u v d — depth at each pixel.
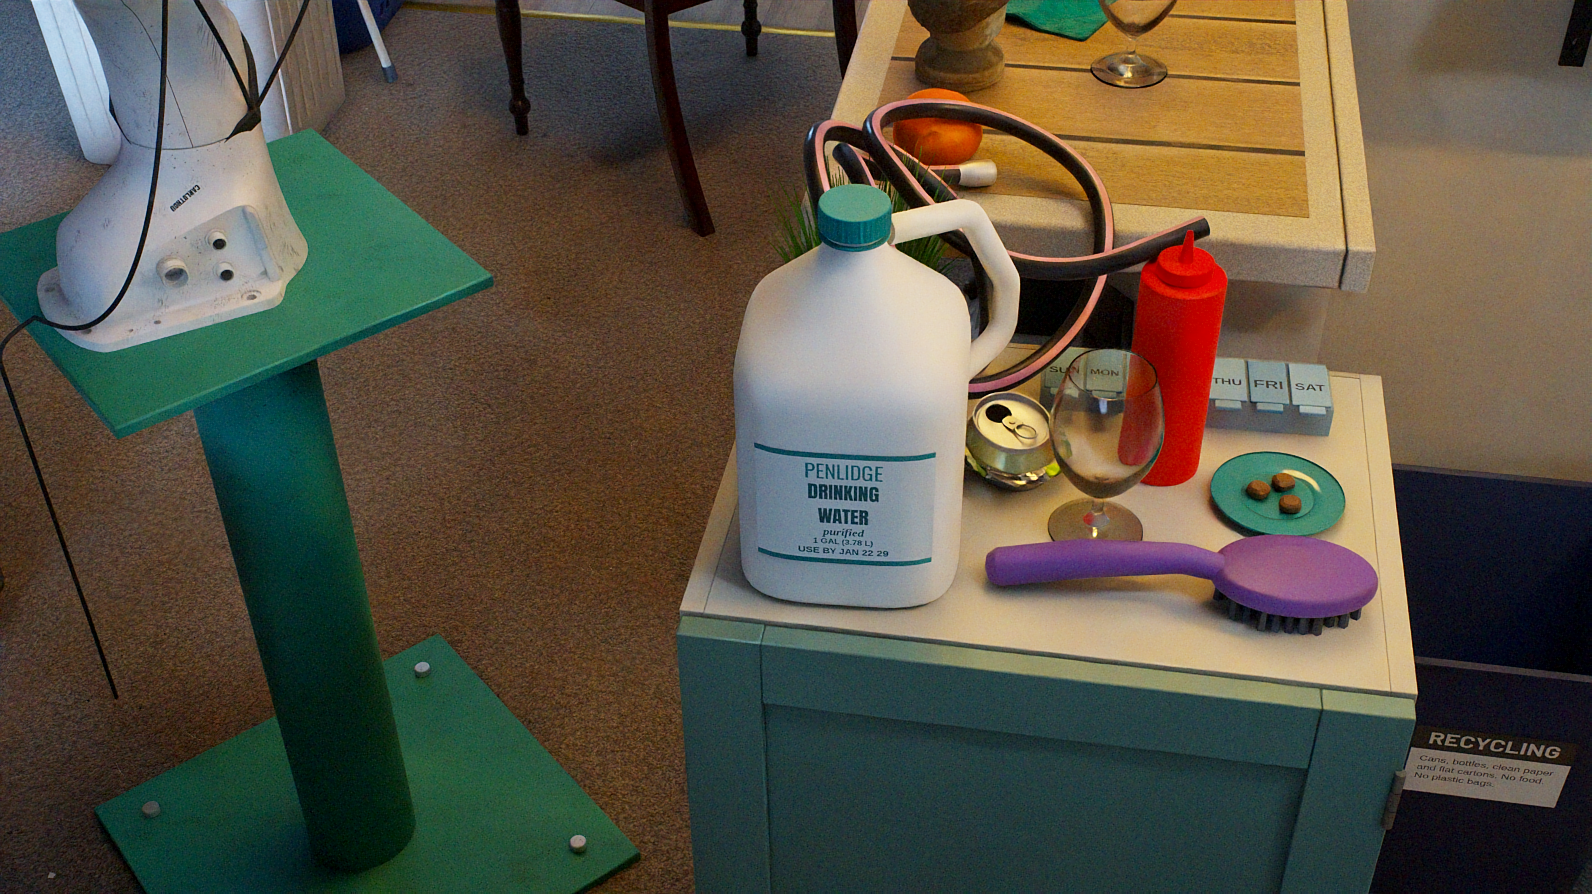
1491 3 1.714
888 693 1.180
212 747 2.210
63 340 1.528
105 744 2.217
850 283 1.089
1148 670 1.148
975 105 1.395
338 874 2.044
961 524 1.256
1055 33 1.603
